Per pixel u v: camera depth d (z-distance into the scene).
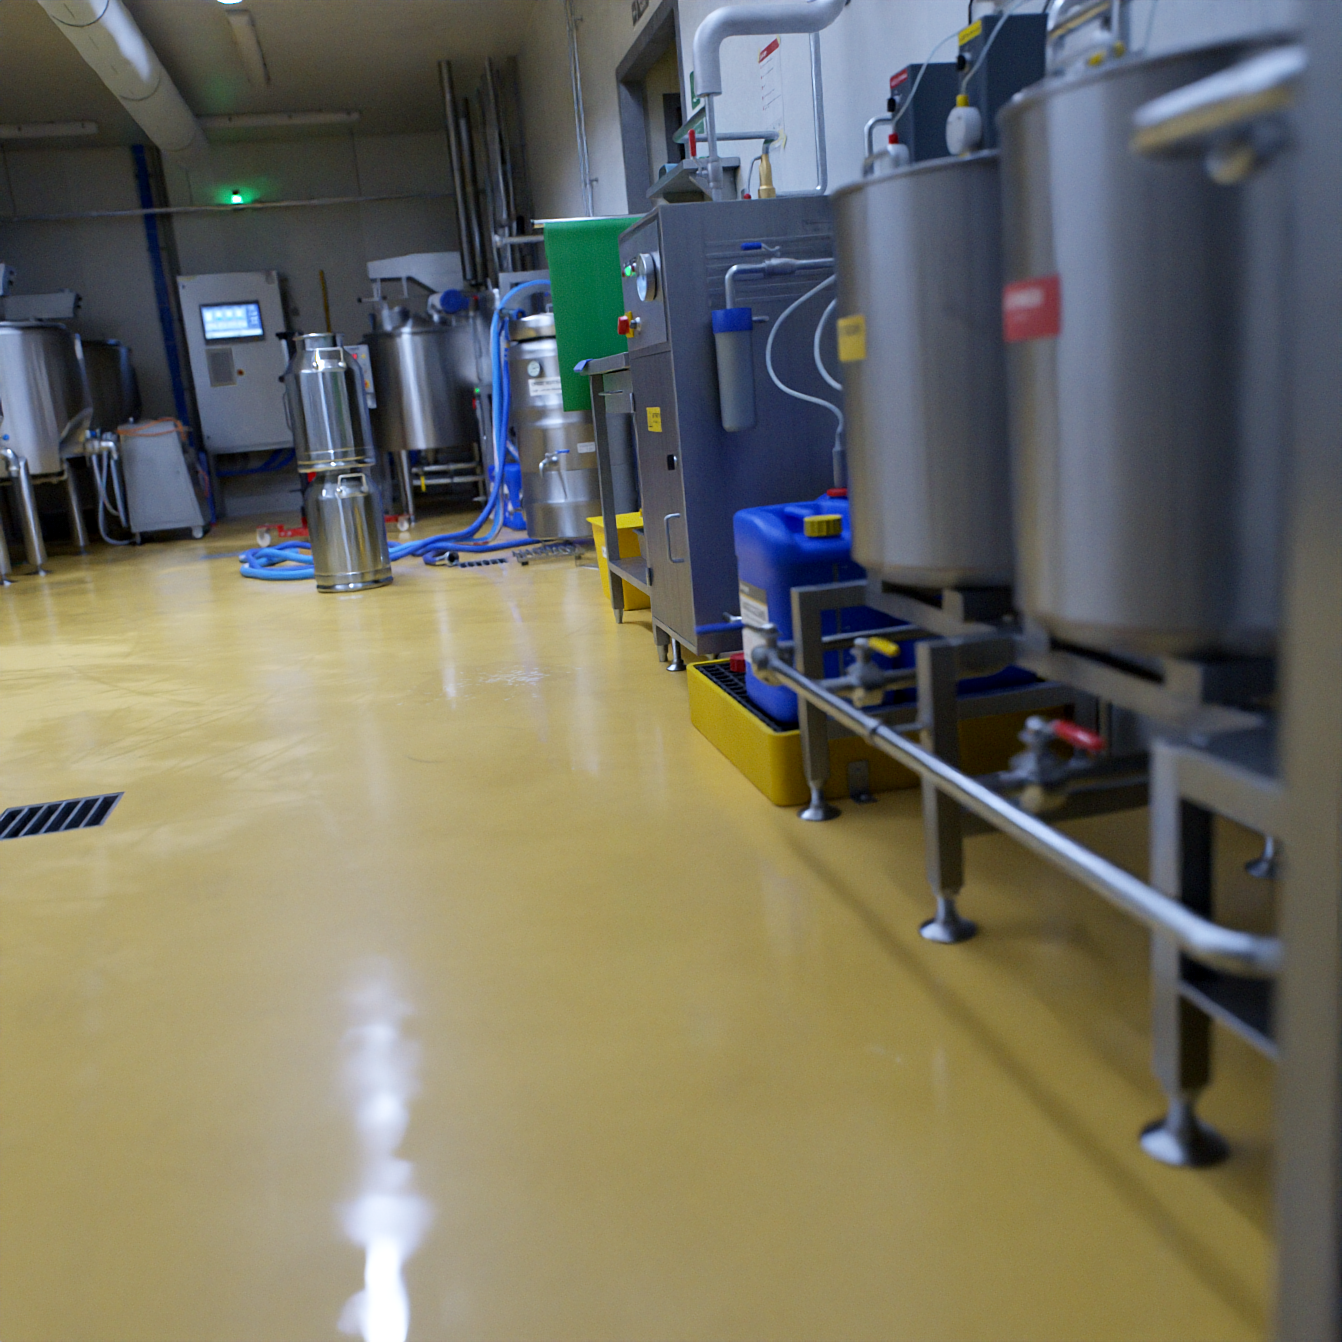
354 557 5.723
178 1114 1.471
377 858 2.260
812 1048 1.489
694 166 4.262
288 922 2.007
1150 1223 1.140
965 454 1.720
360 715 3.355
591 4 6.335
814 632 2.189
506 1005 1.664
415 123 10.914
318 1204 1.278
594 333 4.247
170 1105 1.492
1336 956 0.566
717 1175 1.266
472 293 9.264
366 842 2.351
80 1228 1.274
